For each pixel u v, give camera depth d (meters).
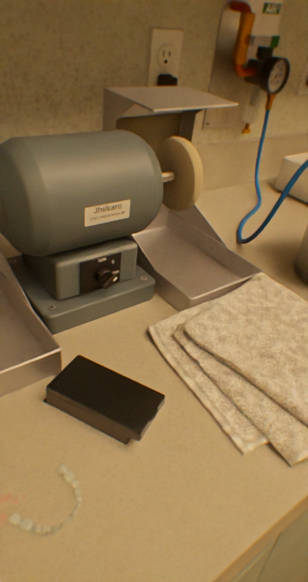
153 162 0.522
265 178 1.092
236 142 0.962
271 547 0.540
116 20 0.683
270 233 0.835
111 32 0.687
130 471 0.394
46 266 0.530
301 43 0.952
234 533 0.361
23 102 0.659
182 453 0.415
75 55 0.671
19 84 0.643
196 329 0.513
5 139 0.670
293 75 0.988
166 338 0.535
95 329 0.548
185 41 0.775
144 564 0.335
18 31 0.610
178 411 0.456
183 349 0.522
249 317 0.549
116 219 0.506
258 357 0.495
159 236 0.769
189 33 0.772
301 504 0.400
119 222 0.515
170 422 0.443
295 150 1.107
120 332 0.549
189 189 0.593
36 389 0.459
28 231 0.459
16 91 0.645
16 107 0.656
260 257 0.752
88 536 0.347
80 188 0.464
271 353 0.498
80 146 0.479
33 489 0.372
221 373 0.484
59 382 0.438
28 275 0.577
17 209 0.450
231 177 1.010
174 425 0.440
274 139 1.034
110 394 0.432
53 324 0.520
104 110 0.607
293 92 1.017
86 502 0.368
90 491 0.376
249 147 0.994
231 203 0.938
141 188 0.511
